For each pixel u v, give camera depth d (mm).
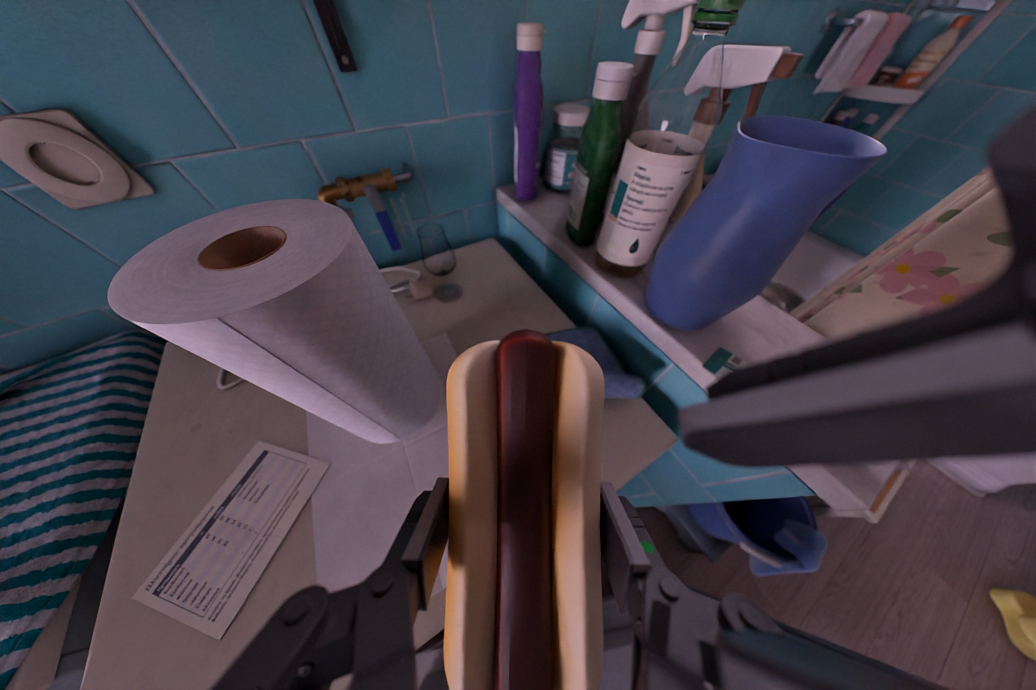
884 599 846
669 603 65
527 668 82
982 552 923
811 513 662
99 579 254
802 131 214
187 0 241
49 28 217
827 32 717
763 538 728
